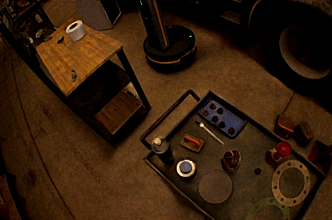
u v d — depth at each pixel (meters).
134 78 1.464
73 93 1.597
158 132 1.805
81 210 1.546
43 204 1.632
